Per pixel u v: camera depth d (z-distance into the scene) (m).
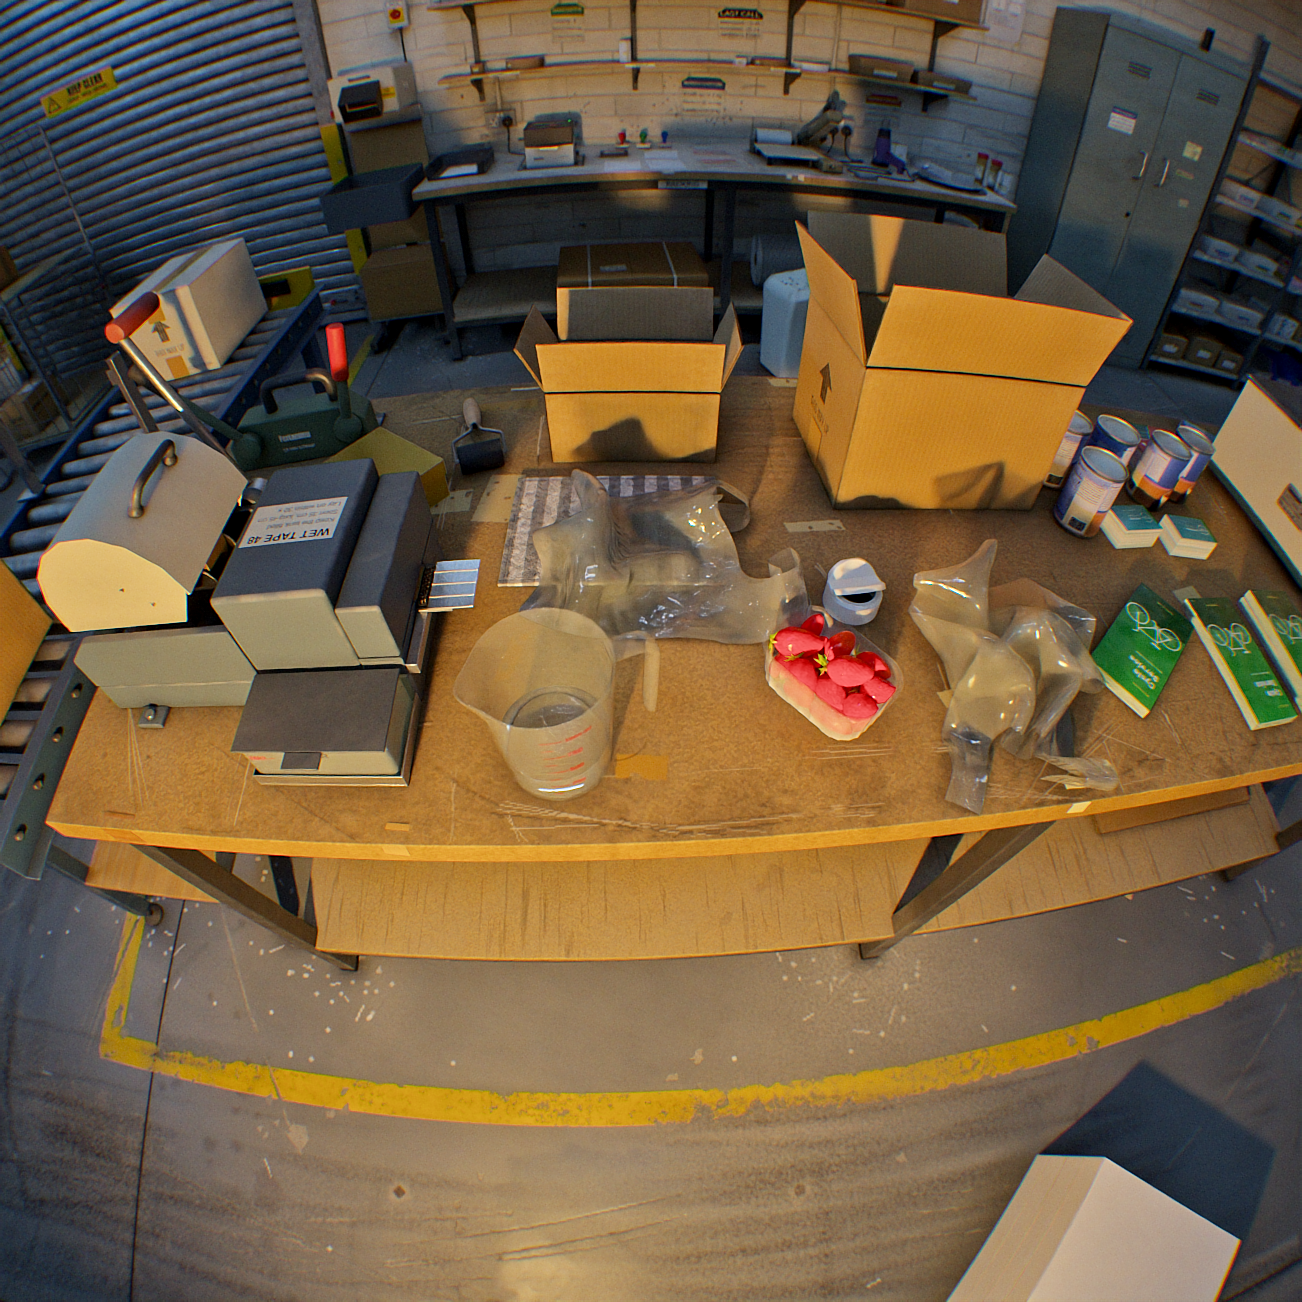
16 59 1.644
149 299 0.555
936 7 1.782
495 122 2.461
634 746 0.639
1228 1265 0.600
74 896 1.389
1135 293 2.573
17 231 2.382
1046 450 0.746
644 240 3.043
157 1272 0.860
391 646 0.600
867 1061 1.167
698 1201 1.023
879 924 1.138
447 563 0.695
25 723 0.701
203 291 1.150
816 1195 1.011
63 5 1.526
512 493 0.873
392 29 2.055
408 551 0.641
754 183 2.219
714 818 0.591
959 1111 1.078
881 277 0.781
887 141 2.270
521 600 0.756
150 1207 0.948
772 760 0.624
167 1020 1.219
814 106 2.411
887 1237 0.940
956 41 2.036
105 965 1.284
